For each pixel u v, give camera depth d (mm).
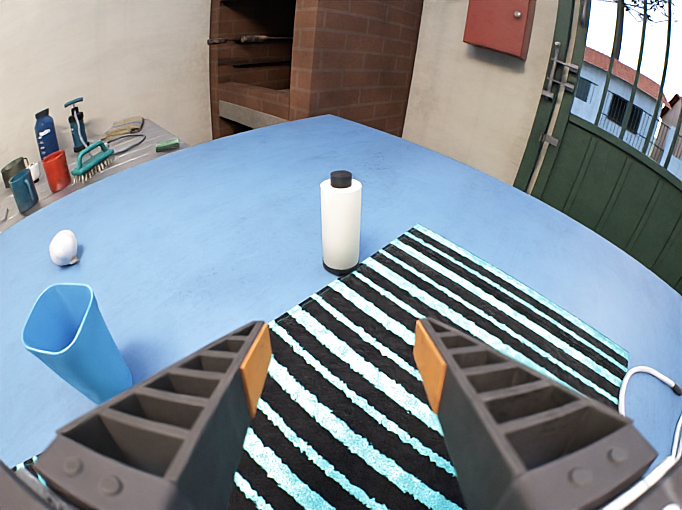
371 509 158
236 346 91
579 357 266
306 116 904
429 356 89
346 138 729
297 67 837
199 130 1344
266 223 416
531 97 883
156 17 853
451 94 1100
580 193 846
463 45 959
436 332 102
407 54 1073
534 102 883
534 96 873
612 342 281
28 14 366
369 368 255
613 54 540
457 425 63
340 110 984
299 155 616
